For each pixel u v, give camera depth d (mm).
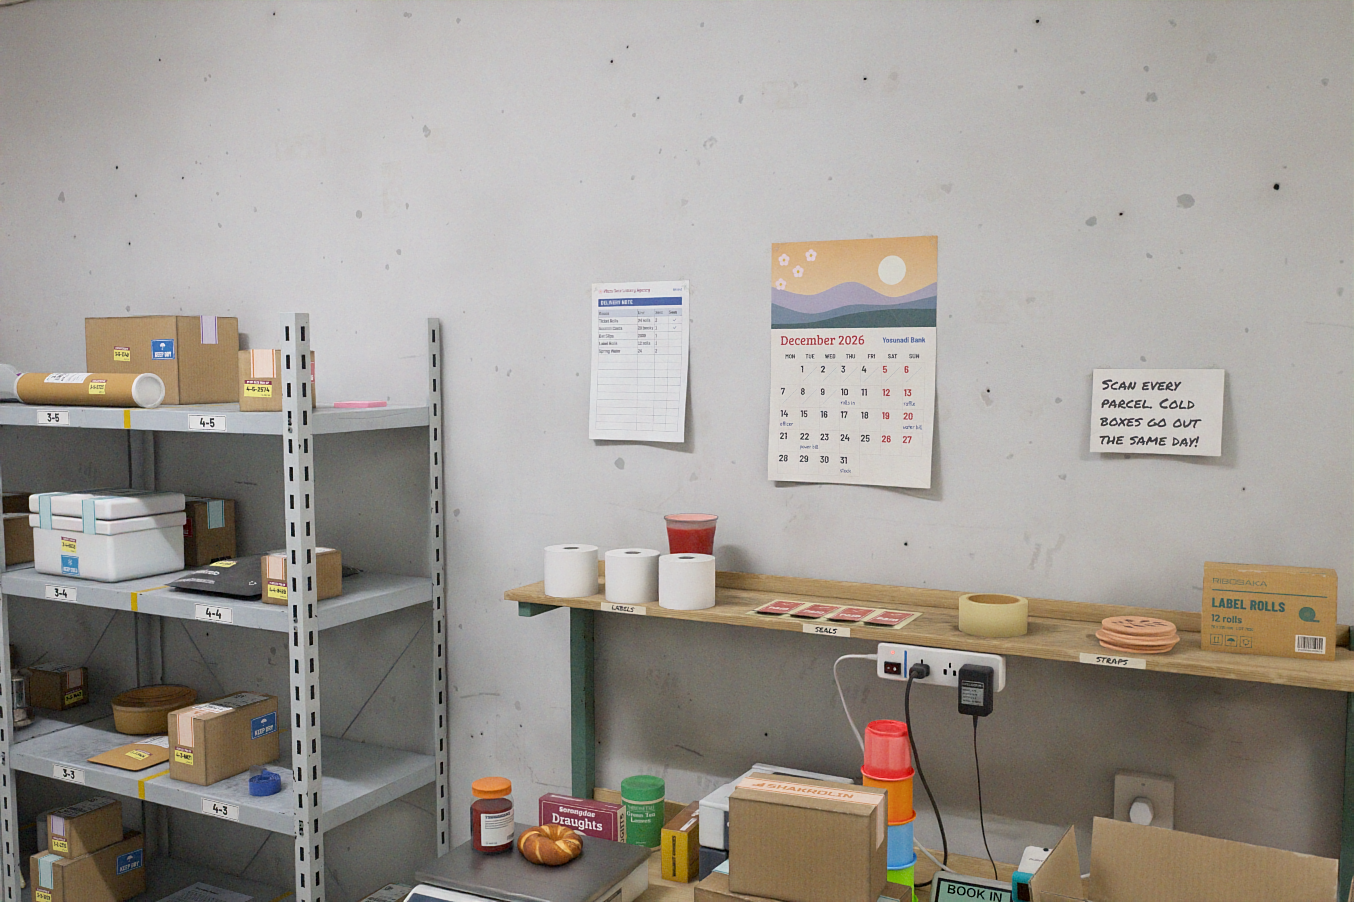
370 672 2734
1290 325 1842
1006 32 2002
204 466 2929
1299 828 1886
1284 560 1869
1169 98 1897
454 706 2631
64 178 3084
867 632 1935
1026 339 2023
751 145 2222
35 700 3017
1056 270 1993
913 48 2074
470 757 2621
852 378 2163
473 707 2608
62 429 3157
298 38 2697
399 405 2606
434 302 2578
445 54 2519
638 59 2315
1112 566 1986
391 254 2621
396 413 2459
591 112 2371
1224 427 1894
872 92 2112
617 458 2400
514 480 2516
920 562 2133
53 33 3064
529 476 2499
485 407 2537
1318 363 1829
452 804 2653
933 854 2131
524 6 2423
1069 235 1979
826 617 2019
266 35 2740
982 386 2061
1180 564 1938
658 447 2356
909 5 2072
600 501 2425
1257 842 1915
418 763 2598
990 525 2072
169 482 2988
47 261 3137
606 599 2175
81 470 3135
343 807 2367
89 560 2584
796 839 1650
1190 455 1920
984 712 1820
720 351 2281
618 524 2410
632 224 2347
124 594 2478
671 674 2379
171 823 3074
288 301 2767
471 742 2617
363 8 2608
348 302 2686
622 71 2333
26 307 3188
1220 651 1784
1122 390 1956
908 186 2095
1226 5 1851
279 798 2395
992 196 2031
